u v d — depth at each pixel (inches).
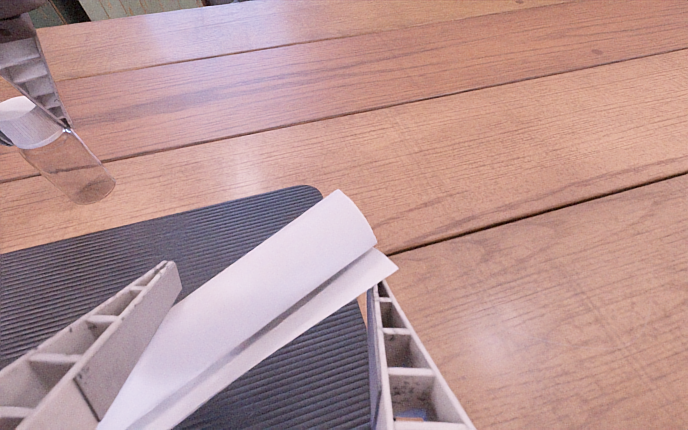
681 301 8.88
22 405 3.42
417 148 12.78
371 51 17.60
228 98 15.08
